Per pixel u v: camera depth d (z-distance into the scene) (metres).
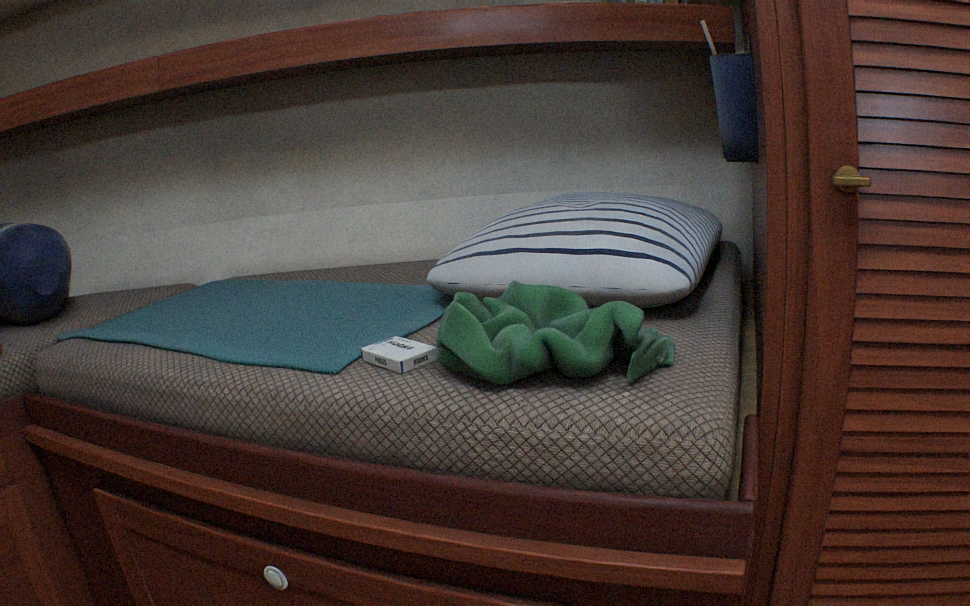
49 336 0.955
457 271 0.860
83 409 0.792
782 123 0.575
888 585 0.631
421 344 0.714
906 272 0.554
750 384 0.819
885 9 0.492
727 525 0.500
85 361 0.818
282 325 0.874
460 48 1.086
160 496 0.766
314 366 0.705
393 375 0.676
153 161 1.299
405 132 1.314
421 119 1.307
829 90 0.534
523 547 0.558
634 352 0.583
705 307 0.830
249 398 0.691
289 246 1.348
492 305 0.695
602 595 0.561
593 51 1.271
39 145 1.257
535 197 1.348
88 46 1.215
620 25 1.063
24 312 0.978
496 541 0.571
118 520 0.802
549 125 1.314
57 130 1.255
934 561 0.600
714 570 0.493
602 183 1.345
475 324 0.623
